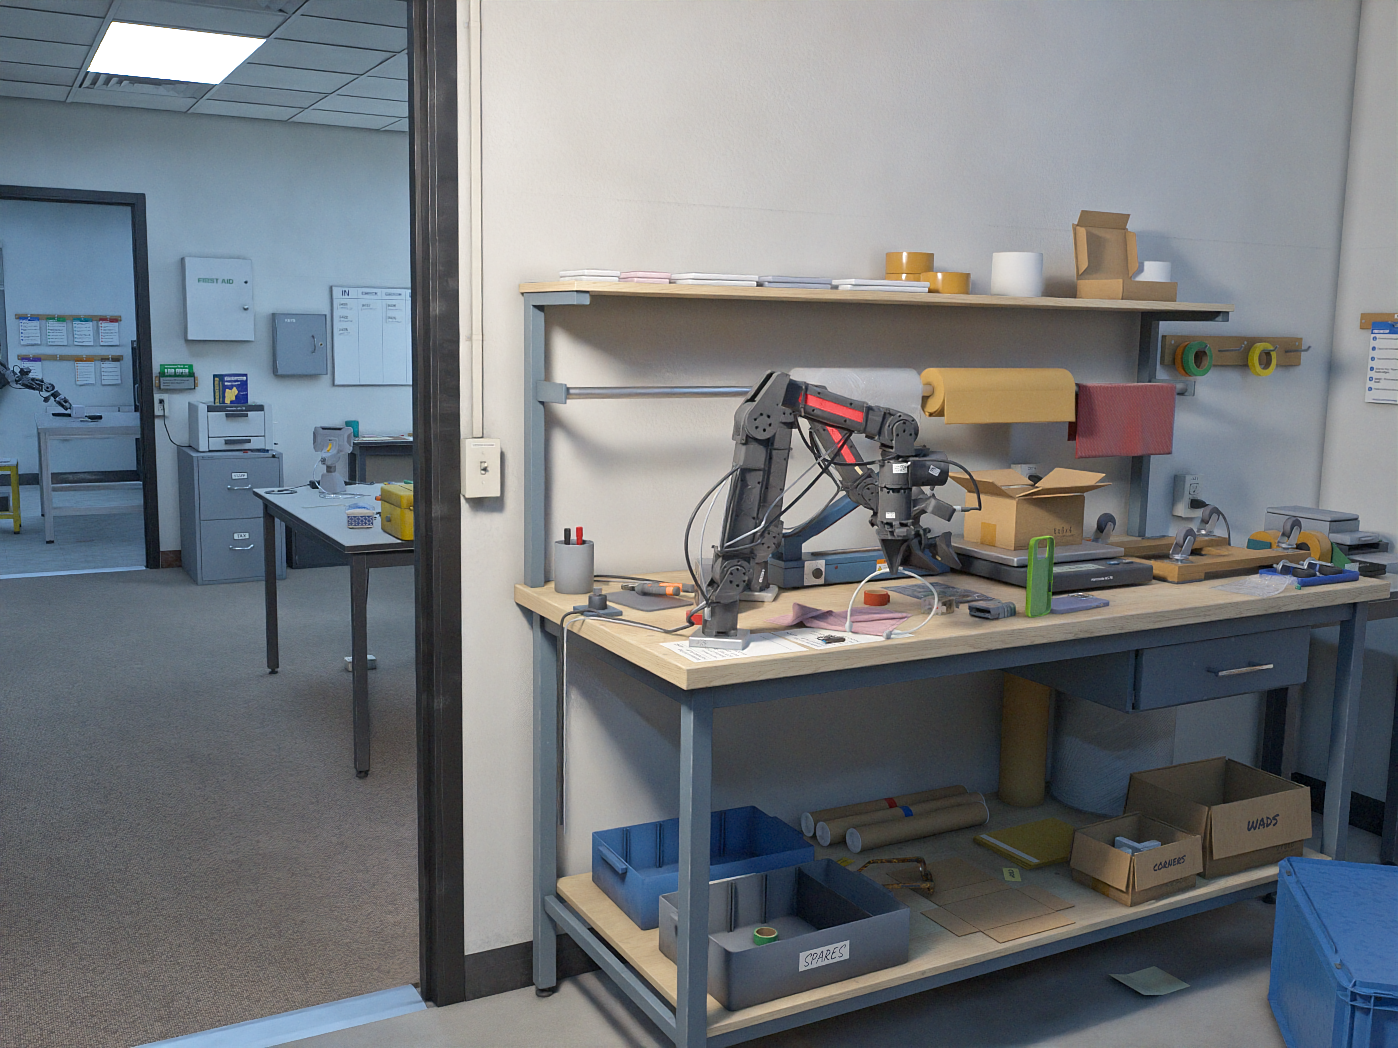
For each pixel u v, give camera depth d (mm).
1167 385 3355
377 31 5272
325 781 4163
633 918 2651
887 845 3066
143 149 7337
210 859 3546
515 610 2769
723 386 2740
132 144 7307
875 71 3022
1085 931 2684
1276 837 2981
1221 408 3728
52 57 5917
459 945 2803
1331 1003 2433
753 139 2893
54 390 9051
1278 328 3799
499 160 2624
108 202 7310
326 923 3181
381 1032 2697
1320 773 4037
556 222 2699
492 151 2615
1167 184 3512
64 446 11431
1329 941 2461
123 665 5509
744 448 2206
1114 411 3275
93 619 6338
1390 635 3812
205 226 7544
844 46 2974
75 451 11478
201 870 3474
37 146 7087
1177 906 2812
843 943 2419
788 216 2962
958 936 2618
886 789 3321
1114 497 3571
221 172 7547
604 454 2820
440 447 2638
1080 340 3436
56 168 7144
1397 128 3713
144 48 5643
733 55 2842
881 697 3274
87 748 4440
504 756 2801
